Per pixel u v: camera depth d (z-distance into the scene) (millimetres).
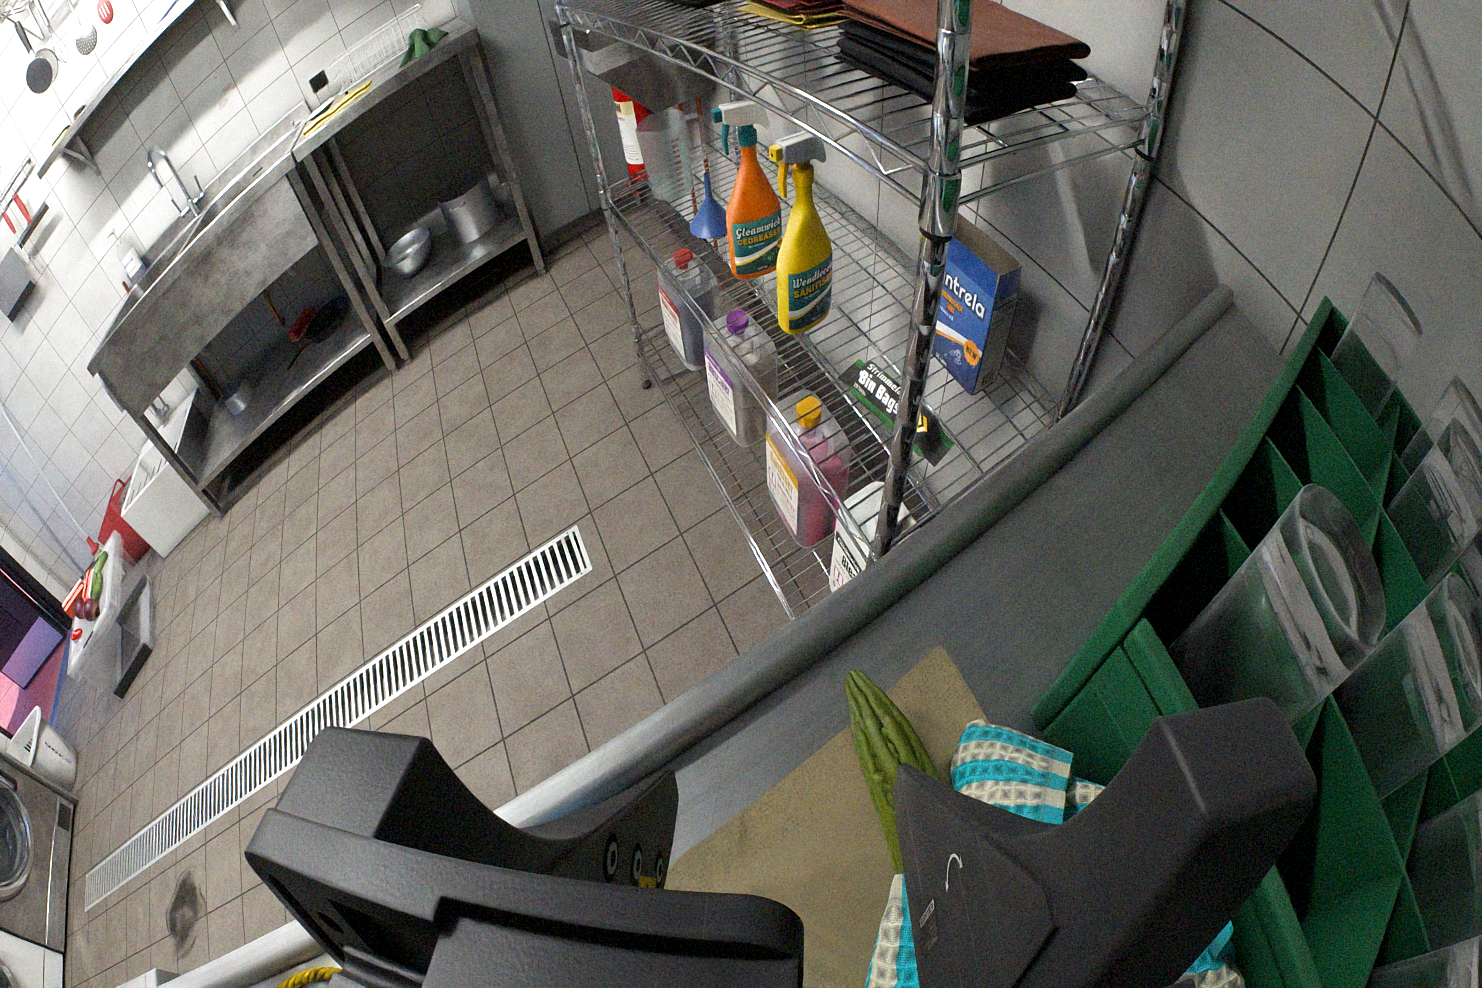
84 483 2019
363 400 2119
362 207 2071
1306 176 187
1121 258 457
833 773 264
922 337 407
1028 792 186
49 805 1417
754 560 1340
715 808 272
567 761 1225
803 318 818
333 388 2254
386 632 1519
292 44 1519
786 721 283
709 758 285
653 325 1837
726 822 268
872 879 237
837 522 934
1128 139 388
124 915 1281
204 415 2190
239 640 1690
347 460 1956
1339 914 94
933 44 329
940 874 97
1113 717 181
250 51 1438
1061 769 190
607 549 1457
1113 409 302
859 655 289
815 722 279
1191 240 361
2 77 753
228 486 2194
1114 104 384
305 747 1410
